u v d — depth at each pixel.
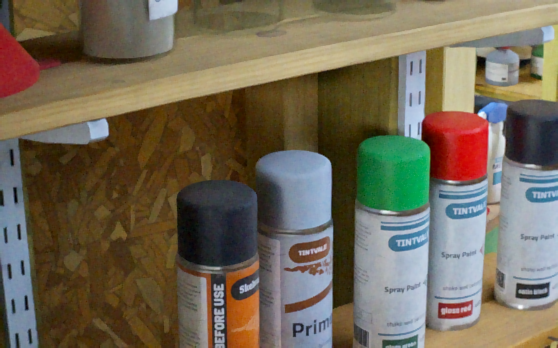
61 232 1.225
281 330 1.021
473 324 1.149
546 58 3.055
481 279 1.144
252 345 0.961
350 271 1.295
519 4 1.010
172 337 1.350
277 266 1.001
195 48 0.874
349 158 1.253
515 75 3.240
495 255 1.301
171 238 1.311
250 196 0.927
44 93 0.773
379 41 0.905
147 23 0.829
